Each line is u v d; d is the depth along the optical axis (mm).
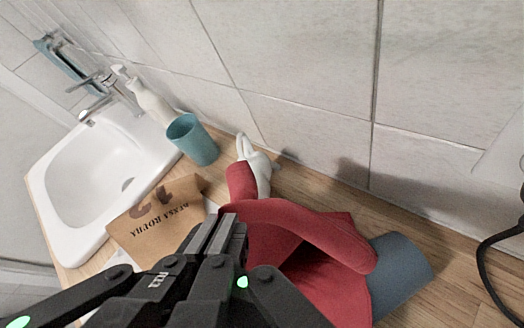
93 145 794
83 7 453
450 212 263
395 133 216
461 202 237
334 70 200
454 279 256
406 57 154
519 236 226
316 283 229
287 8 179
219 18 236
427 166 225
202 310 58
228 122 480
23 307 1421
